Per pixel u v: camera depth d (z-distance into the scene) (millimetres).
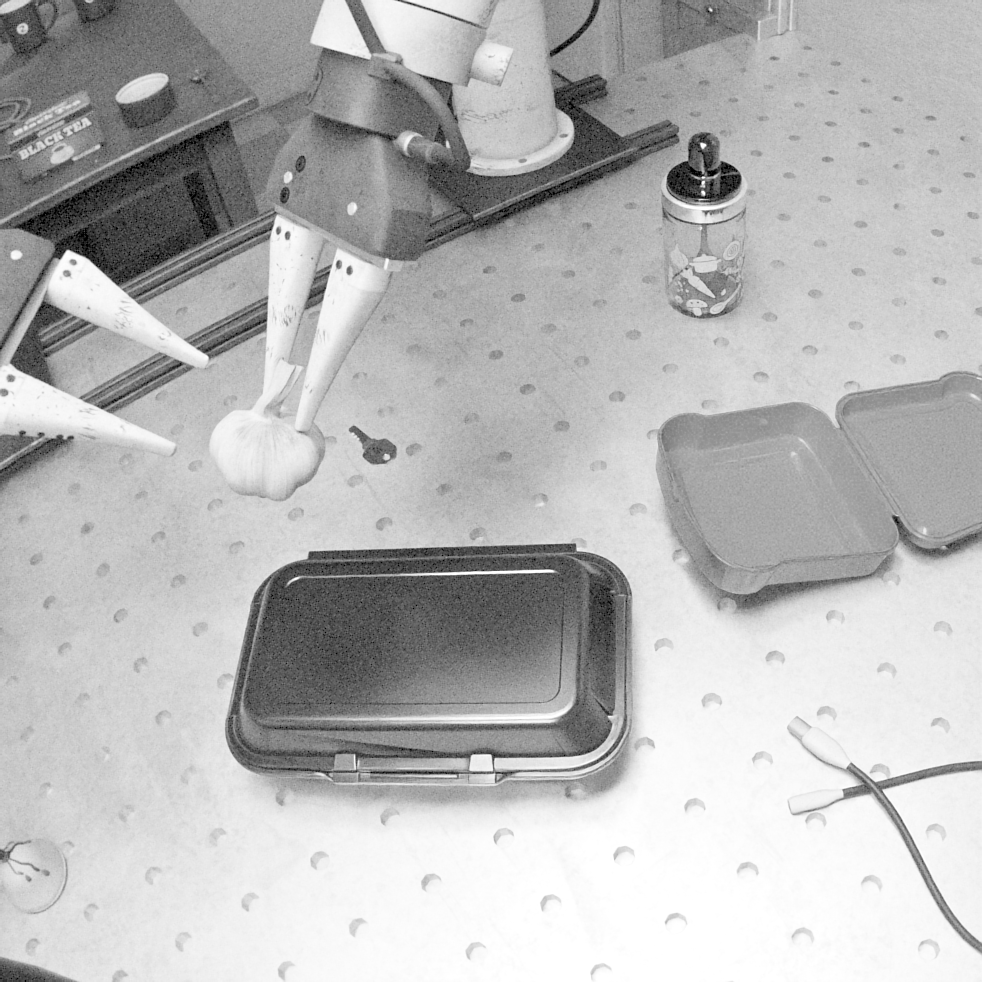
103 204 1353
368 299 437
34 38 1562
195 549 711
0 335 388
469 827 586
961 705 625
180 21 1552
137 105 1286
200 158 1410
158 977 525
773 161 976
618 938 546
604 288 864
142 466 762
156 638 666
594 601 597
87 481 755
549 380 800
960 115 1022
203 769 608
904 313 839
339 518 725
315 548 709
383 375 810
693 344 820
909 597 674
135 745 617
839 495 723
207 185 2511
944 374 768
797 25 1150
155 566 703
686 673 645
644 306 849
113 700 637
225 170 1440
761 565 671
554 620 582
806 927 547
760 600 676
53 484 754
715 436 720
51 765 607
